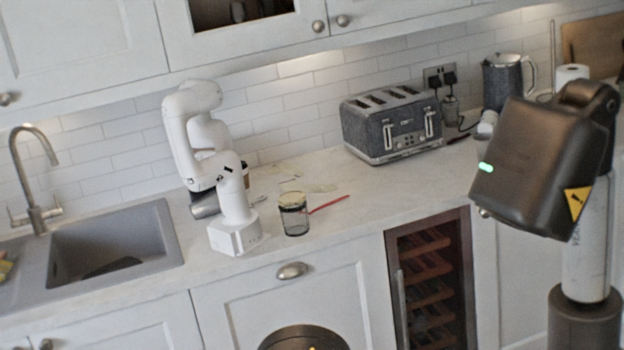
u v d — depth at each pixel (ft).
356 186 7.074
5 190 7.225
